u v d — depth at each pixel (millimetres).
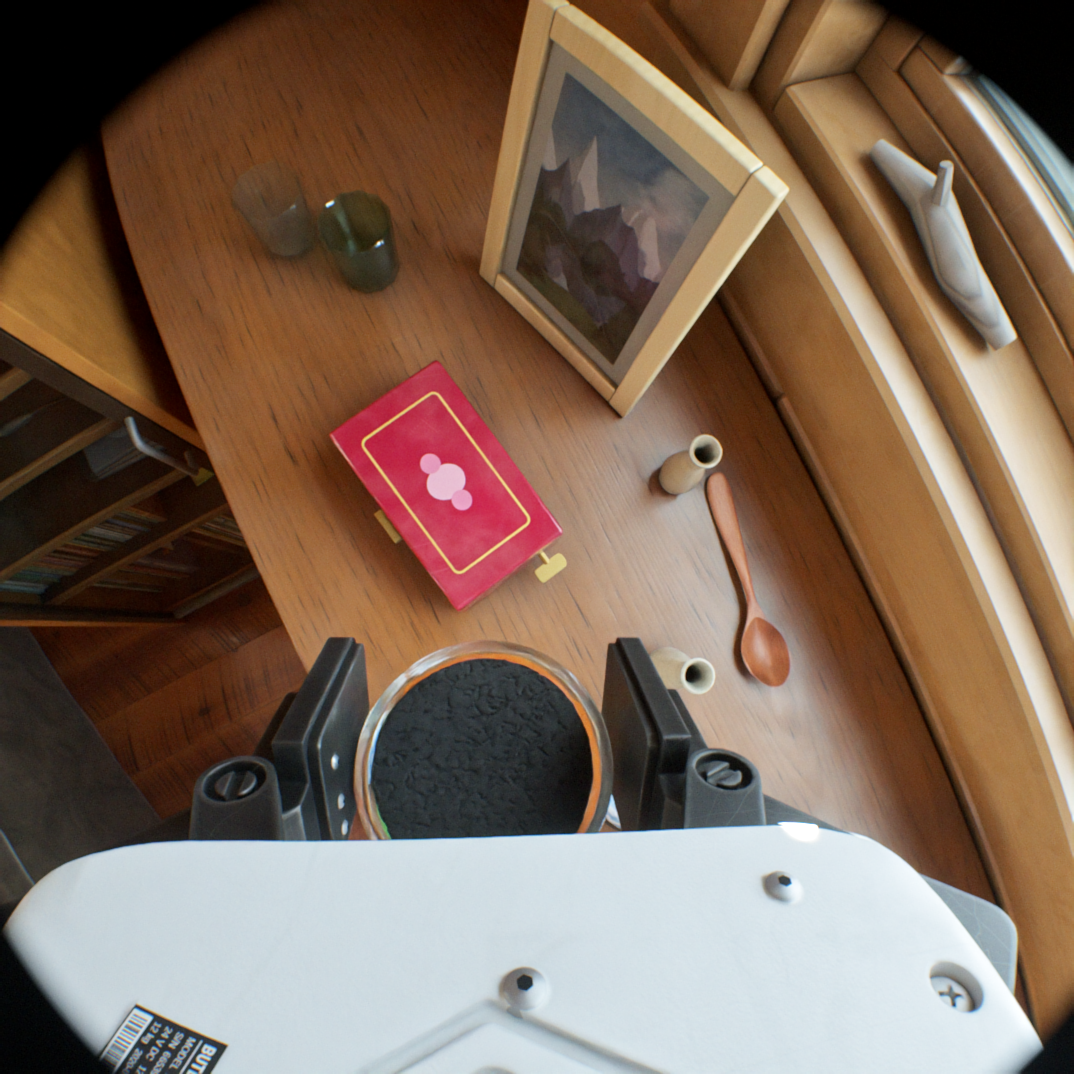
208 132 498
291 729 91
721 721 514
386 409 435
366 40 520
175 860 52
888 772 528
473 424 441
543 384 516
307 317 498
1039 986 510
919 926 51
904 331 367
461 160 522
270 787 82
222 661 1338
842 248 367
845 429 445
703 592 520
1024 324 343
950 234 318
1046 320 326
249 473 485
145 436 575
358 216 508
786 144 374
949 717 507
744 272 465
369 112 515
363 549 491
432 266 512
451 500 436
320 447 493
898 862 58
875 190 345
